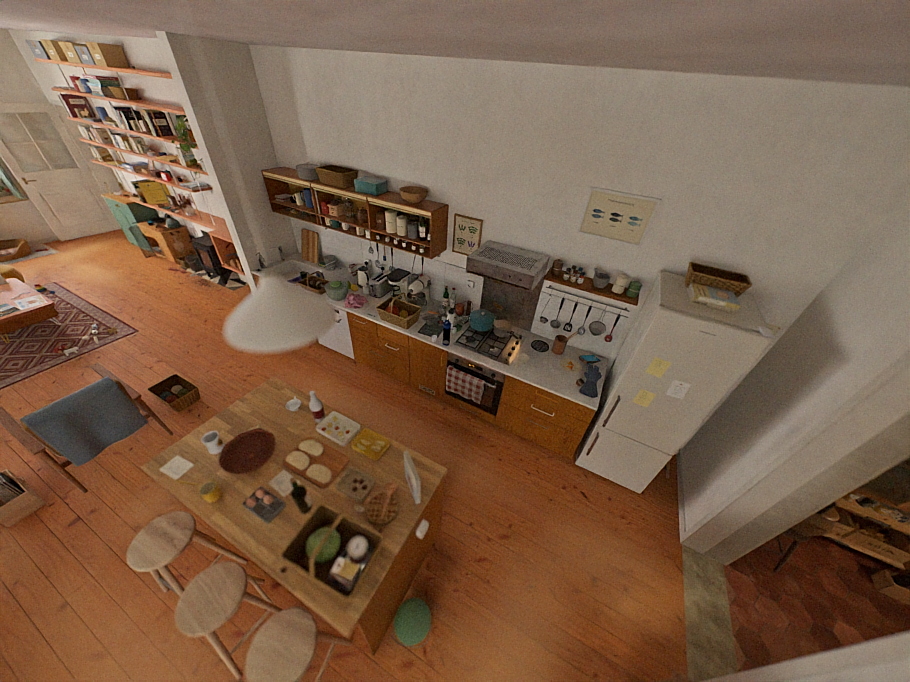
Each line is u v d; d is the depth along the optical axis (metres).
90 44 3.802
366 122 2.999
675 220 2.308
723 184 2.090
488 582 2.336
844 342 1.803
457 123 2.639
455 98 2.549
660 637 2.171
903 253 1.649
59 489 2.603
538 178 2.576
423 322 3.358
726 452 2.513
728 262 2.294
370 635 1.752
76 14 2.041
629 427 2.583
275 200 3.756
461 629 2.121
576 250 2.733
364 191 3.113
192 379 3.616
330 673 1.919
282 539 1.671
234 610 1.628
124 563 2.257
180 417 3.218
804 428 1.854
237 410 2.277
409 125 2.829
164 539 1.844
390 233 3.220
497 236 2.994
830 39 0.865
